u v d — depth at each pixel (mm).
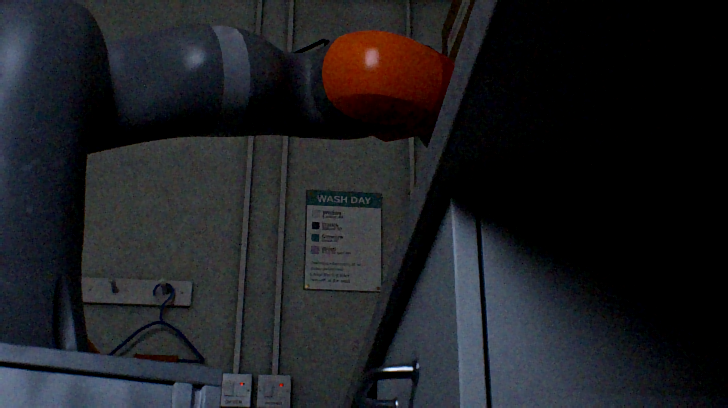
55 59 895
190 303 2385
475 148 588
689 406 584
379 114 1134
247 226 2496
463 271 613
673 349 601
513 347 591
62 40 906
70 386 700
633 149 588
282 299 2430
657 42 484
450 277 626
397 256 799
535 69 507
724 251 636
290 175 2595
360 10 2876
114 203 2506
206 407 734
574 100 536
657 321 608
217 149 2610
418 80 1120
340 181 2602
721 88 524
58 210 878
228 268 2454
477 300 605
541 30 475
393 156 2654
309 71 1179
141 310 2380
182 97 1035
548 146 585
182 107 1040
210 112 1051
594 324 603
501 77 515
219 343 2361
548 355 591
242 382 2292
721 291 622
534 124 561
